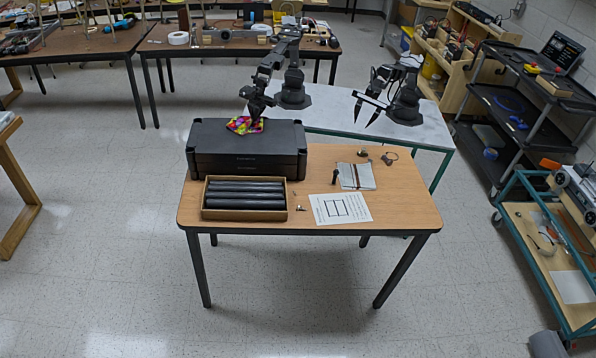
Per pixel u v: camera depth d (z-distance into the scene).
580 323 1.289
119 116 2.987
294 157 1.190
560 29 1.878
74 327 1.551
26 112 3.110
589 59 1.664
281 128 1.300
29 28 2.709
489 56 2.204
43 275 1.765
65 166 2.473
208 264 1.850
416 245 1.212
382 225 1.113
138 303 1.667
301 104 1.676
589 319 1.297
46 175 2.397
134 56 4.046
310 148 1.425
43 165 2.485
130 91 3.342
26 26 2.728
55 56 2.317
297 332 1.561
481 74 2.486
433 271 1.788
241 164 1.219
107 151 2.603
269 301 1.686
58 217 2.090
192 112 3.013
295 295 1.709
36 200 2.079
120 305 1.655
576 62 1.777
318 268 1.828
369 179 1.274
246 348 1.505
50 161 2.521
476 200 2.197
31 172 2.424
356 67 3.780
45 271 1.785
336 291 1.721
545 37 2.035
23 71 3.905
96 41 2.481
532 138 1.852
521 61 1.914
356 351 1.480
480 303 1.621
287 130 1.290
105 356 1.454
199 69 3.696
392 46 3.943
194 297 1.701
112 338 1.522
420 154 2.578
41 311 1.603
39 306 1.623
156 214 2.119
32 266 1.805
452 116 3.031
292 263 1.854
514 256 1.833
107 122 2.917
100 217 2.096
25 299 1.647
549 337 1.302
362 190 1.238
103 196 2.235
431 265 1.819
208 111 3.022
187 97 3.219
